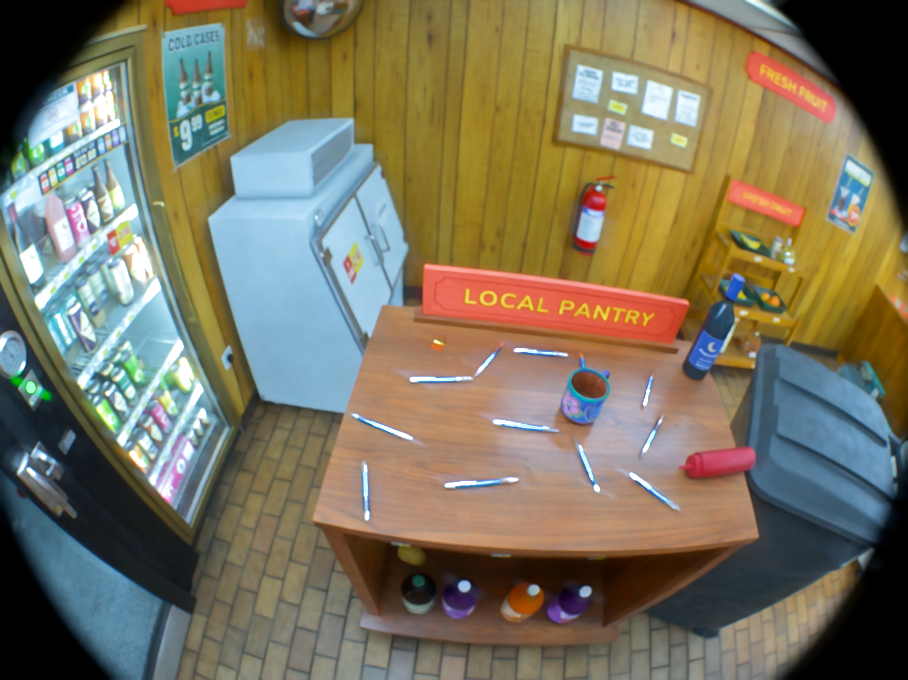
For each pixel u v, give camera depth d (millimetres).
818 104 1528
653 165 2186
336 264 1661
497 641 1201
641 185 2289
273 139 1632
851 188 1824
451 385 925
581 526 690
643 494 735
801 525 718
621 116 2012
